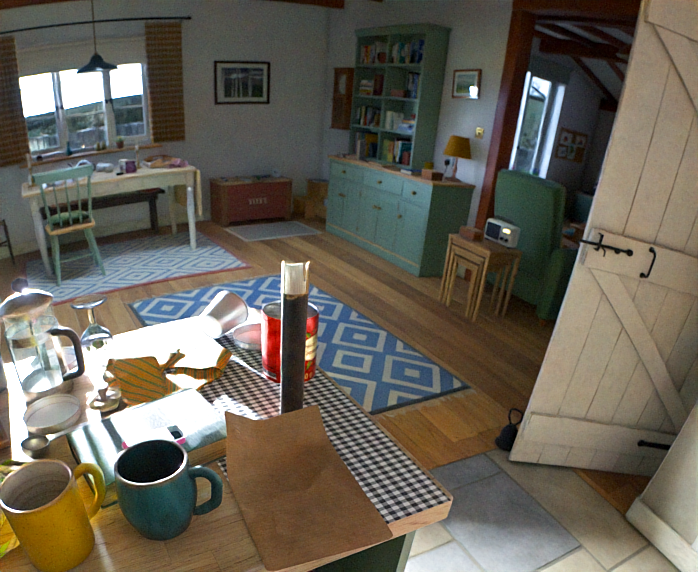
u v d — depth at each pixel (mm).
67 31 3038
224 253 4071
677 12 816
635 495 2065
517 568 1737
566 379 1832
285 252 4147
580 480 2109
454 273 3231
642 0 834
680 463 1647
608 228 1381
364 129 4109
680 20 831
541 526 1891
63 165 3931
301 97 4432
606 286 1517
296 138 4766
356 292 3489
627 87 1036
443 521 1882
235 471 619
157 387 749
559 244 2959
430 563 1737
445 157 3531
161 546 541
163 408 655
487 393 2570
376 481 628
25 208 4039
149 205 4568
